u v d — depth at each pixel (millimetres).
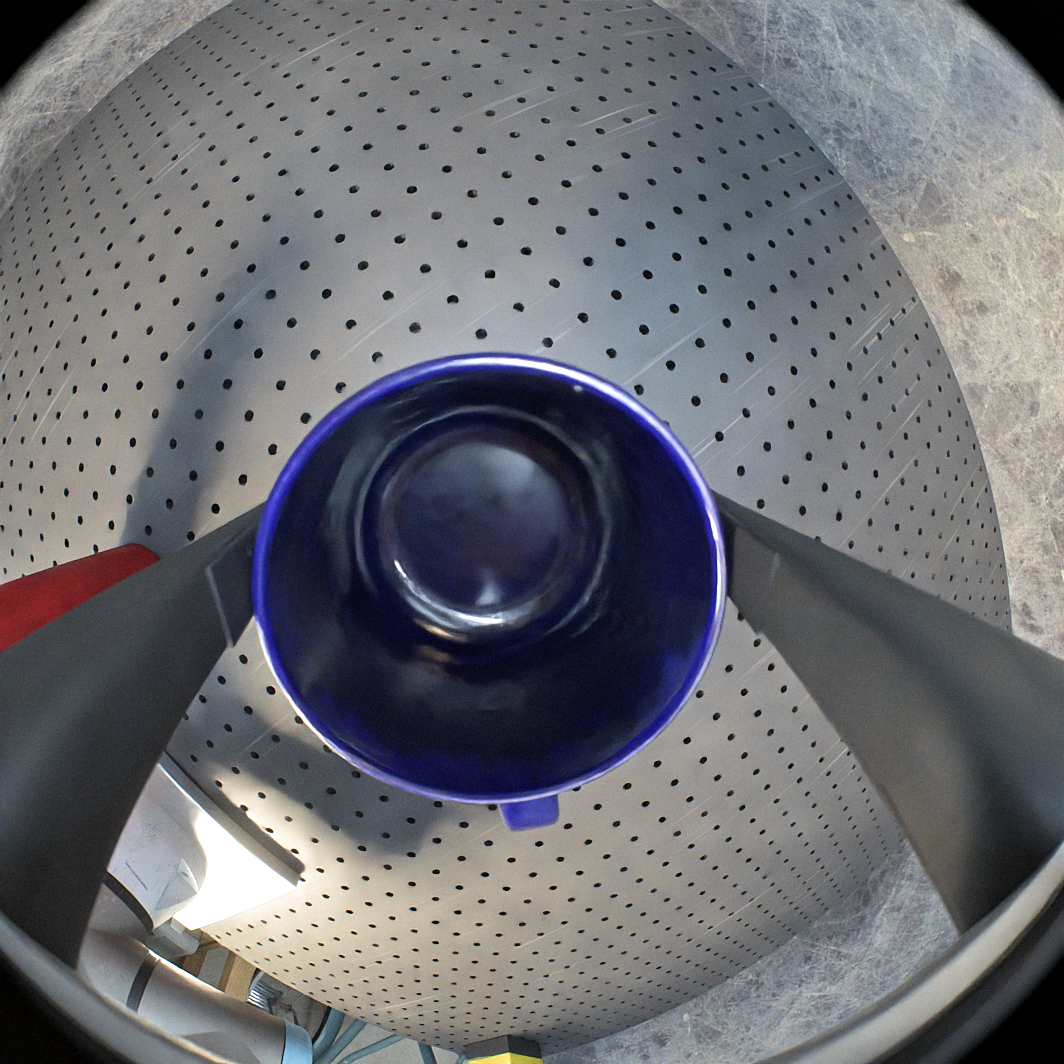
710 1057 260
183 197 205
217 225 217
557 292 248
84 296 202
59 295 196
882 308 274
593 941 320
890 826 360
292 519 85
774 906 349
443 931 300
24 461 210
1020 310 178
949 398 293
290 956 291
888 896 324
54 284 193
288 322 233
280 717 260
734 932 348
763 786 313
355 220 227
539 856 296
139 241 206
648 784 297
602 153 237
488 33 211
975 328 237
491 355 72
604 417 95
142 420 226
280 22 180
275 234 222
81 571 166
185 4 112
